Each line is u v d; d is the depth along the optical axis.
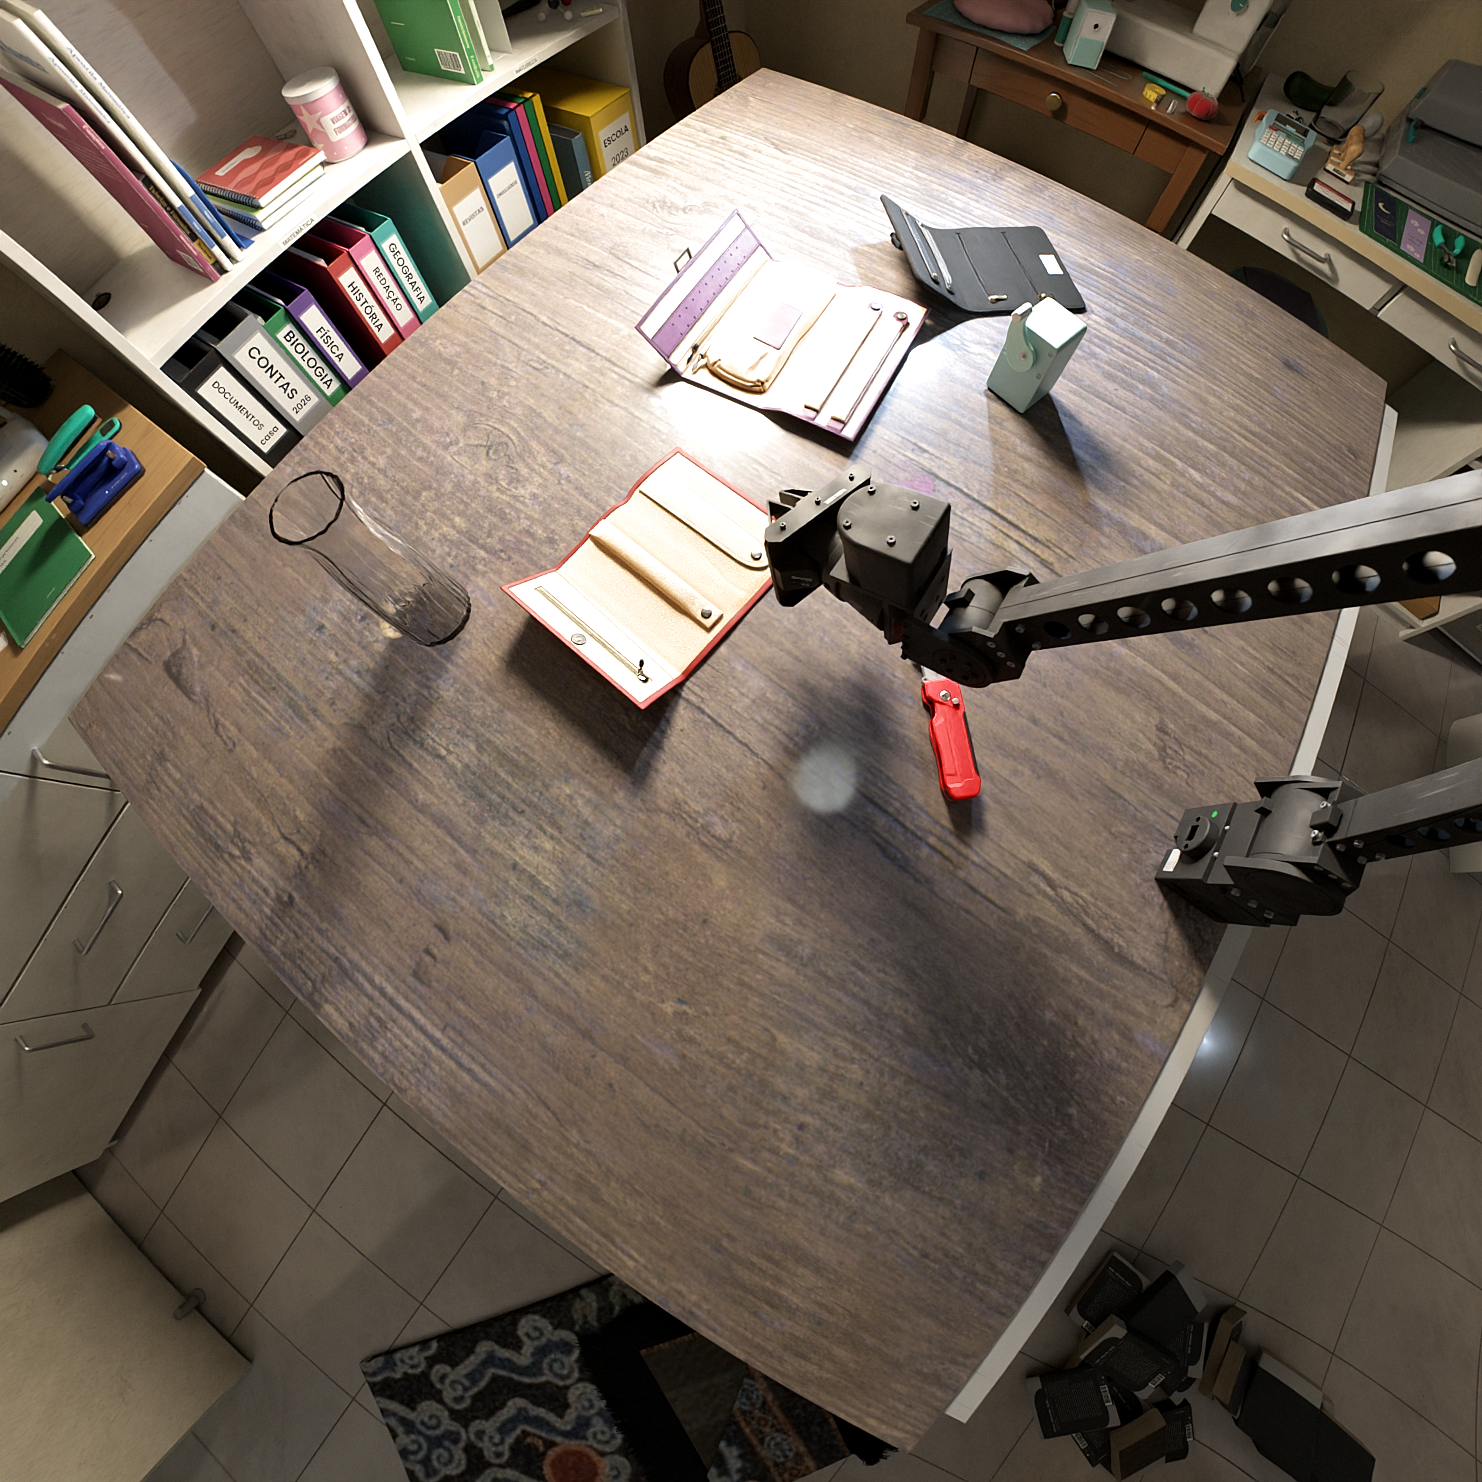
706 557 0.611
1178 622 0.280
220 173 0.685
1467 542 0.154
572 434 0.657
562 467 0.645
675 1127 0.473
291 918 0.516
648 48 1.273
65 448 0.596
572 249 0.744
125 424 0.644
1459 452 0.957
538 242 0.750
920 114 1.113
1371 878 1.207
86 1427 0.741
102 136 0.502
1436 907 1.182
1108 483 0.642
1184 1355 0.886
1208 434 0.664
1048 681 0.578
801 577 0.477
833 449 0.651
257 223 0.691
